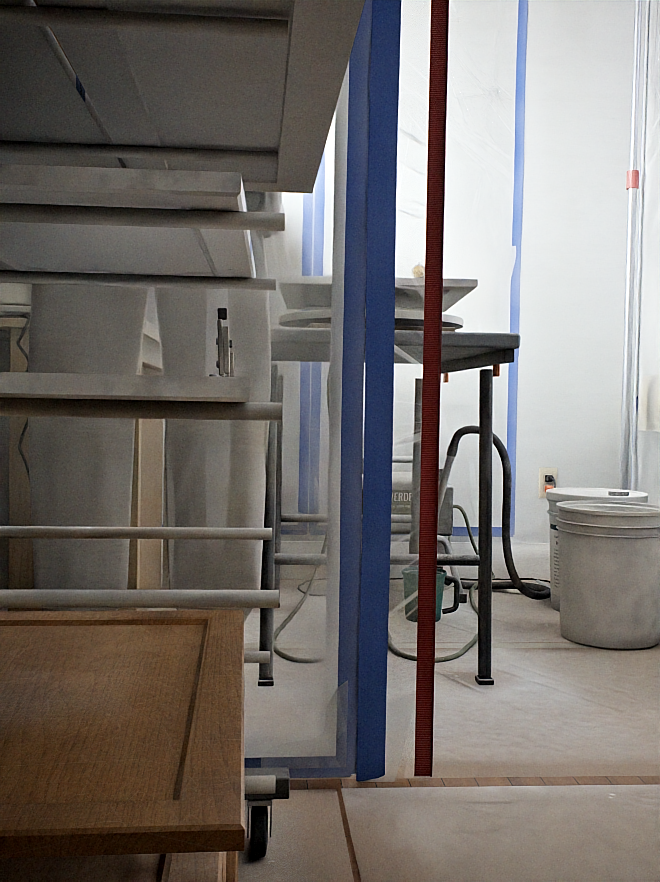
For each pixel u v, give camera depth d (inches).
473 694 79.29
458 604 106.35
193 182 28.88
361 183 59.13
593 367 134.12
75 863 32.34
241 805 27.85
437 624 104.33
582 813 56.20
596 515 94.56
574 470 134.40
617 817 55.76
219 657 43.99
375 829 53.52
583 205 133.23
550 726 71.59
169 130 44.46
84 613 52.68
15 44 33.79
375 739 60.25
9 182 28.55
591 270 133.63
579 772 62.67
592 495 110.64
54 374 27.51
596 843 52.36
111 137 45.31
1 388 27.38
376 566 59.89
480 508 82.93
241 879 47.73
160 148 46.53
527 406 133.55
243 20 30.76
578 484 134.52
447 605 114.75
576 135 132.81
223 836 26.44
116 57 34.84
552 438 133.99
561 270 133.29
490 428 83.05
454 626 103.73
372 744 60.25
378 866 49.23
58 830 26.07
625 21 132.82
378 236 59.20
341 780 60.65
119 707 36.77
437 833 53.17
